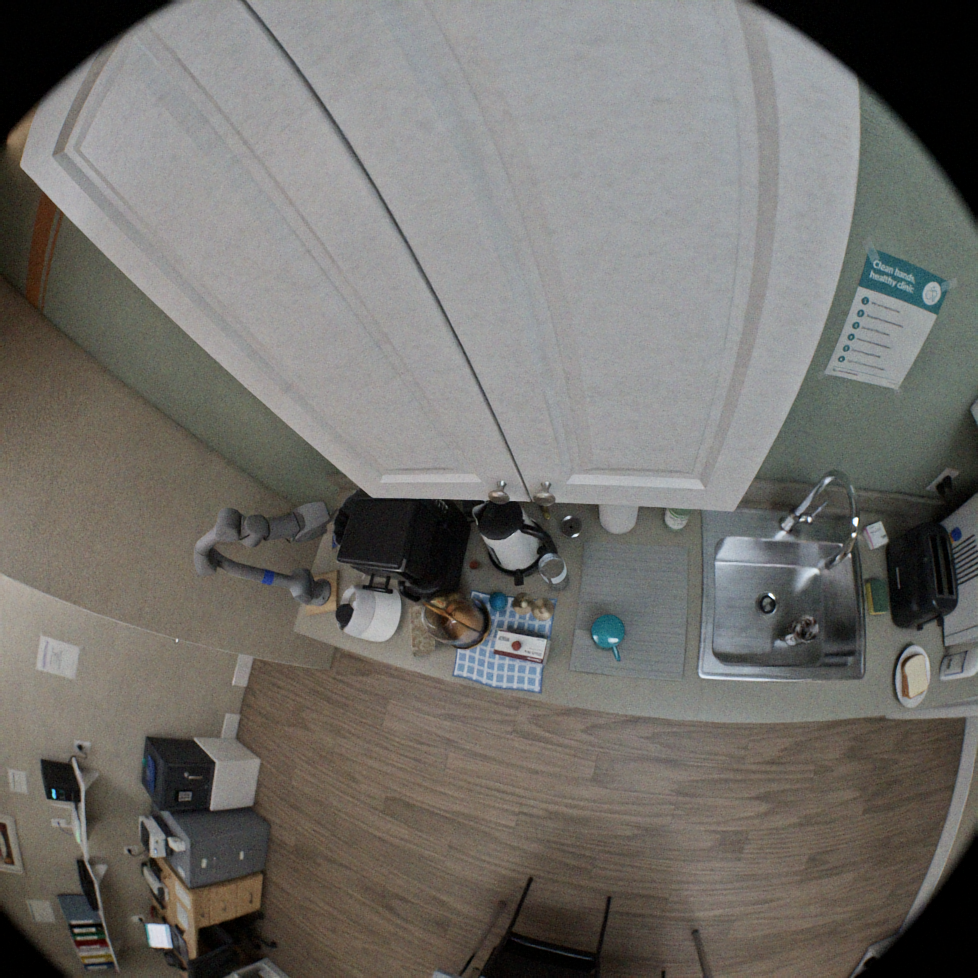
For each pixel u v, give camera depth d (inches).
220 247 7.54
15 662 31.15
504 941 29.49
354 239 7.52
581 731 59.10
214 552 35.65
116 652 57.03
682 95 2.38
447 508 42.30
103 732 48.98
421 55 2.76
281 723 83.65
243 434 46.97
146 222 5.93
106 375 33.44
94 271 16.94
